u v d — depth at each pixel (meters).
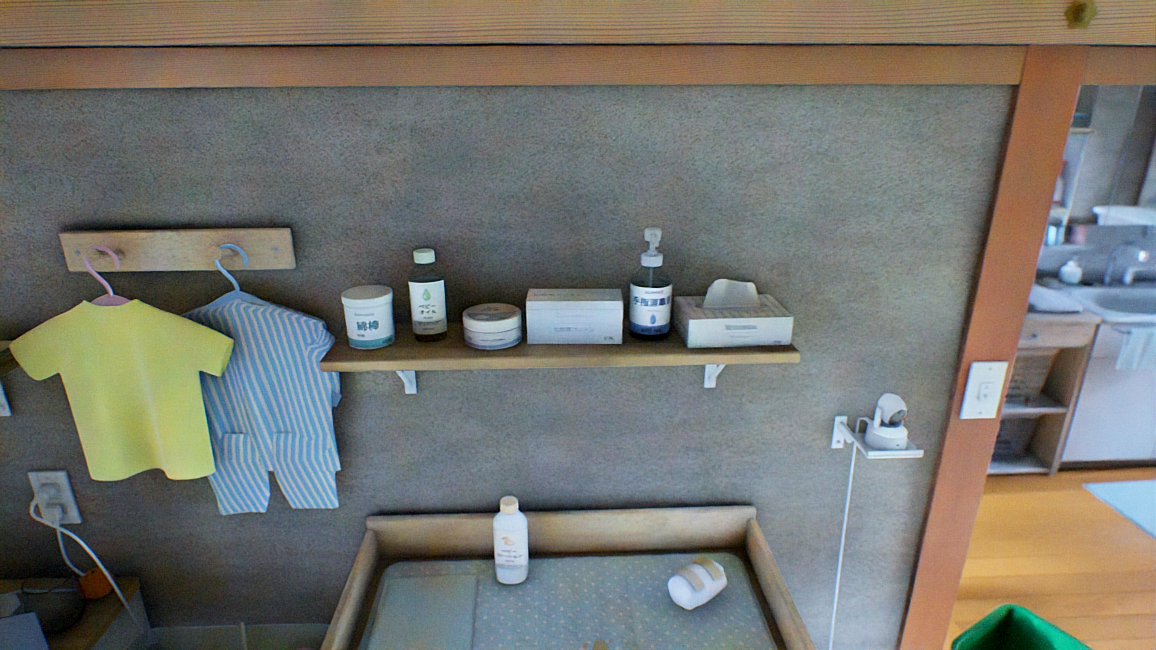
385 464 1.319
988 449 1.346
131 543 1.359
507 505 1.210
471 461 1.324
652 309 1.086
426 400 1.274
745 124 1.122
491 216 1.158
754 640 1.130
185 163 1.107
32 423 1.258
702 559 1.232
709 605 1.210
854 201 1.175
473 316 1.089
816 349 1.271
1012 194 1.166
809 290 1.229
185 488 1.320
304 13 0.996
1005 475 3.138
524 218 1.162
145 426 1.179
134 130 1.085
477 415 1.290
